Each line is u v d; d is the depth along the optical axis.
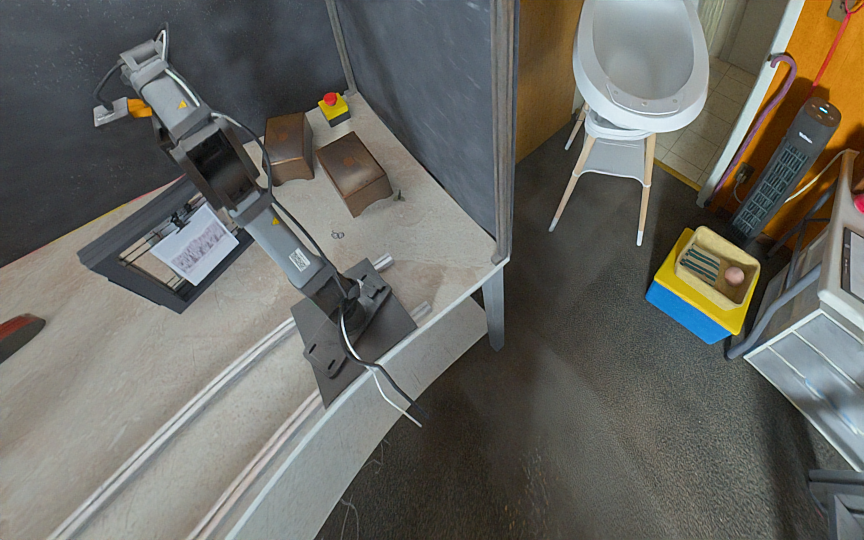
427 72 0.707
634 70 1.510
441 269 0.719
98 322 0.582
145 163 0.752
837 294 0.734
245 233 0.714
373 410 0.874
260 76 0.930
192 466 0.461
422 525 0.859
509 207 0.646
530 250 1.569
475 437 0.969
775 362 1.094
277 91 0.984
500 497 0.886
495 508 0.875
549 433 0.980
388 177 0.915
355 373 0.514
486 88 0.564
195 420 0.489
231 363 0.533
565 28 1.791
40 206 0.659
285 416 0.486
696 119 2.249
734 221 1.339
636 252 1.543
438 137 0.794
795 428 1.005
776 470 0.947
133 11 0.648
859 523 0.837
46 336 0.577
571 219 1.706
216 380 0.505
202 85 0.813
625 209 1.744
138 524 0.439
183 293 0.600
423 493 0.891
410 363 0.977
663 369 1.116
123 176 0.731
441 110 0.724
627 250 1.555
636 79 1.463
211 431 0.480
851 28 1.021
